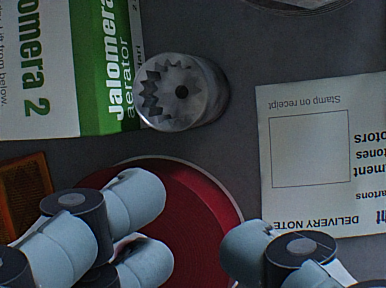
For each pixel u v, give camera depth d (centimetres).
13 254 7.0
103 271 9.6
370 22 27.5
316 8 26.3
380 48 27.1
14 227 34.7
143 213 9.9
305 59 29.1
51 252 7.5
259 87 30.0
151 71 29.0
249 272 9.6
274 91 29.6
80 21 27.8
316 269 8.1
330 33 28.6
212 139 31.1
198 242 26.7
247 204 29.7
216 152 30.9
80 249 8.1
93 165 34.6
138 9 33.7
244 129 30.3
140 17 34.1
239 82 30.7
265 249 9.5
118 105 28.9
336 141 27.6
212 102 27.6
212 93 27.4
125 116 29.5
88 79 27.3
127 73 30.6
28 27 29.4
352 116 27.4
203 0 32.3
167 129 27.4
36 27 29.1
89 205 9.0
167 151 32.3
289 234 9.9
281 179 28.8
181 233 27.2
